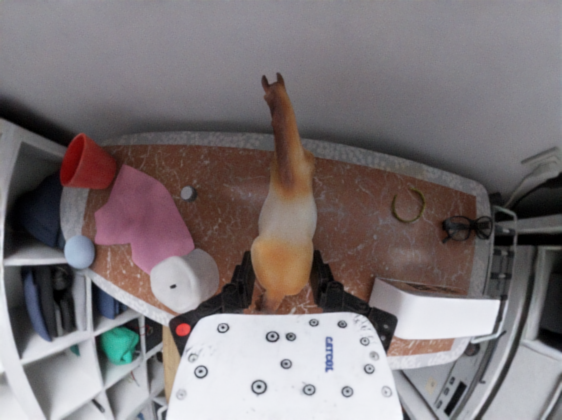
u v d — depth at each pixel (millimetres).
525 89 65
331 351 68
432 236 237
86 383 378
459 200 238
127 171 303
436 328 131
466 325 126
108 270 282
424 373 425
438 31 78
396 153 305
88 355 430
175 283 199
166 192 286
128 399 597
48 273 315
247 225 267
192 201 274
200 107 275
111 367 564
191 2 94
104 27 93
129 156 309
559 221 112
